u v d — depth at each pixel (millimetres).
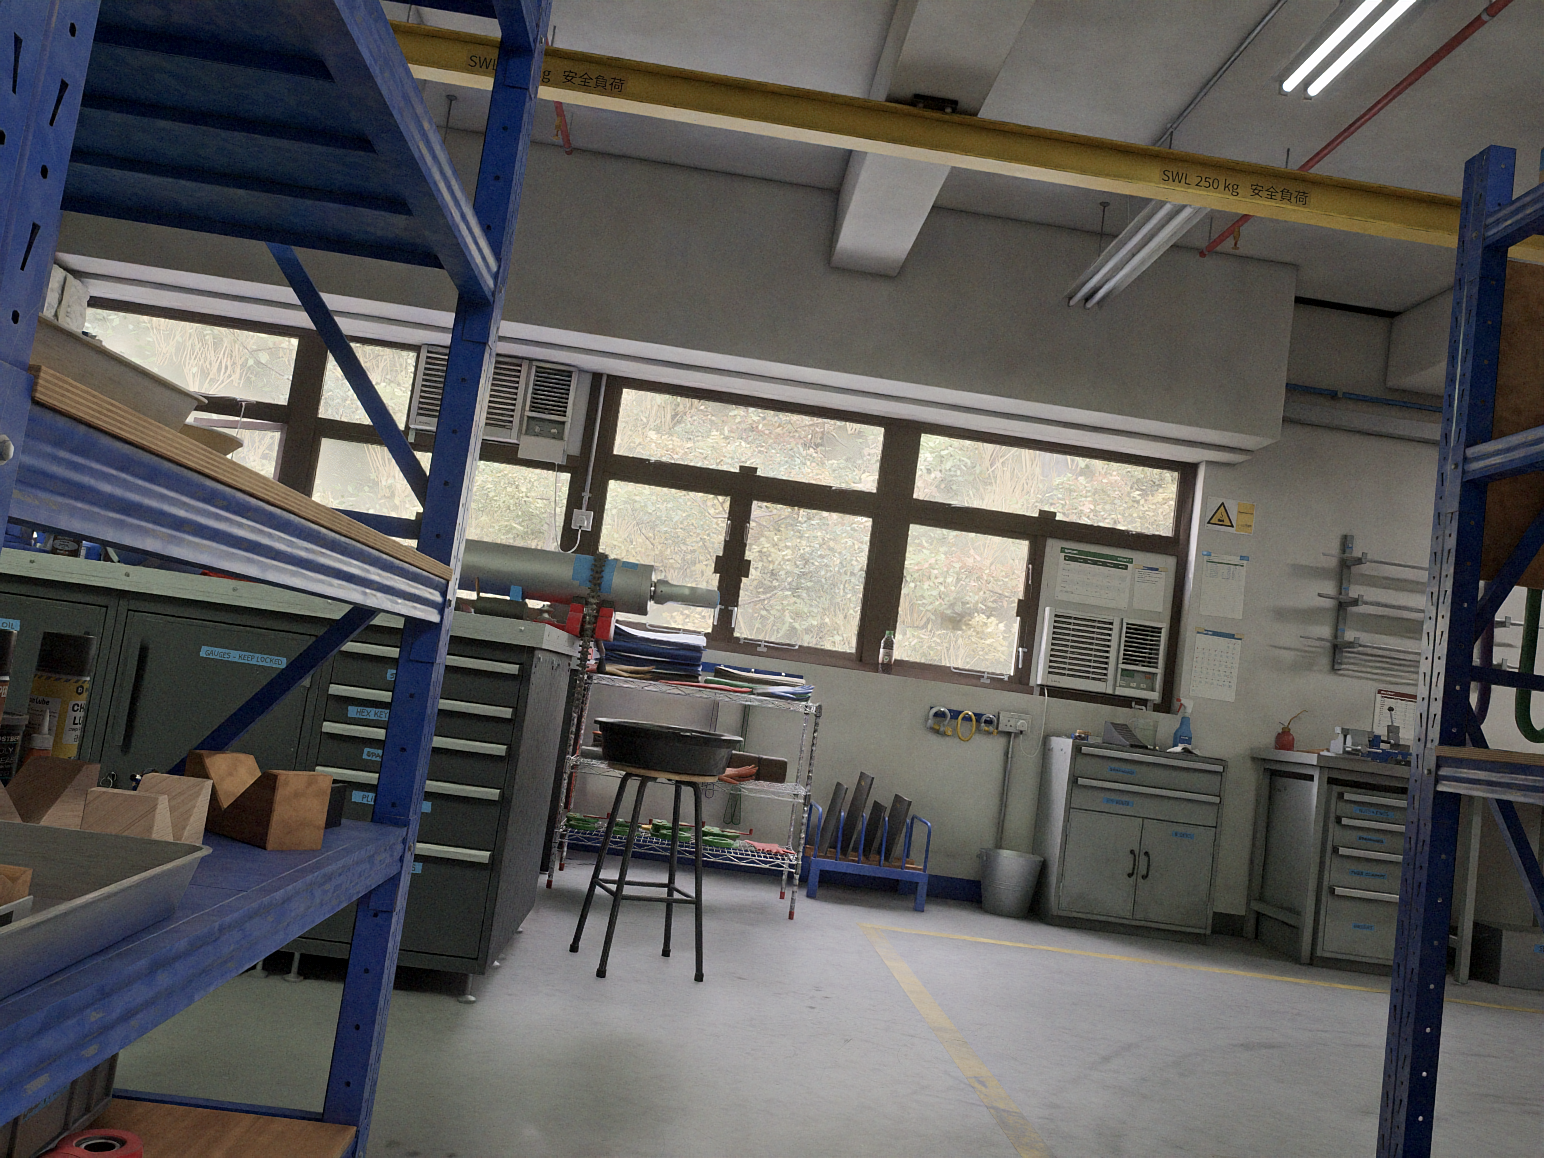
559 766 4996
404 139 1262
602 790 5776
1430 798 2254
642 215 5546
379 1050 1774
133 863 1059
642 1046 2822
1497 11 3430
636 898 3482
